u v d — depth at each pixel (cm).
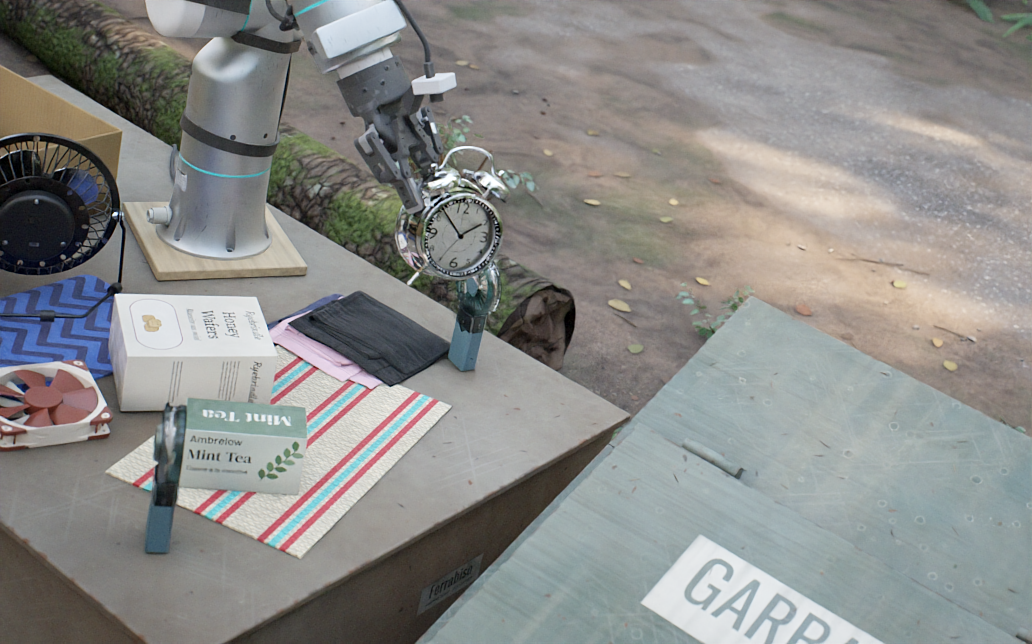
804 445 162.3
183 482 155.6
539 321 373.8
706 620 142.7
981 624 142.6
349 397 180.3
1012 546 152.4
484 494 169.4
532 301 365.2
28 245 175.4
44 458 154.7
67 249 179.2
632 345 412.5
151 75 449.8
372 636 162.5
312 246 215.0
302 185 403.0
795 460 160.7
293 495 159.6
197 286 196.1
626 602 144.1
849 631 141.9
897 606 144.1
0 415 155.7
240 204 200.9
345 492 162.5
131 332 167.3
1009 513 155.6
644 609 143.6
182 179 199.9
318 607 150.7
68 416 159.3
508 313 360.6
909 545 152.4
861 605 144.2
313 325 190.6
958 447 162.3
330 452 168.8
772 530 150.8
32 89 211.5
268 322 192.3
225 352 168.7
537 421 186.7
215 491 156.8
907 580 146.4
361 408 178.8
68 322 179.3
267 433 156.3
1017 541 152.9
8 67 481.3
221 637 137.3
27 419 157.9
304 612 148.8
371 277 210.9
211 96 194.2
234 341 171.3
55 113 210.1
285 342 187.2
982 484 158.4
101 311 183.5
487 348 200.6
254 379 171.0
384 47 164.5
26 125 213.8
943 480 158.8
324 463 166.5
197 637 136.4
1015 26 896.5
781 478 158.8
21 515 145.5
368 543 155.8
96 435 159.7
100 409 160.9
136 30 473.9
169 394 167.0
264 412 159.7
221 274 199.2
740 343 173.7
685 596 144.7
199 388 168.4
